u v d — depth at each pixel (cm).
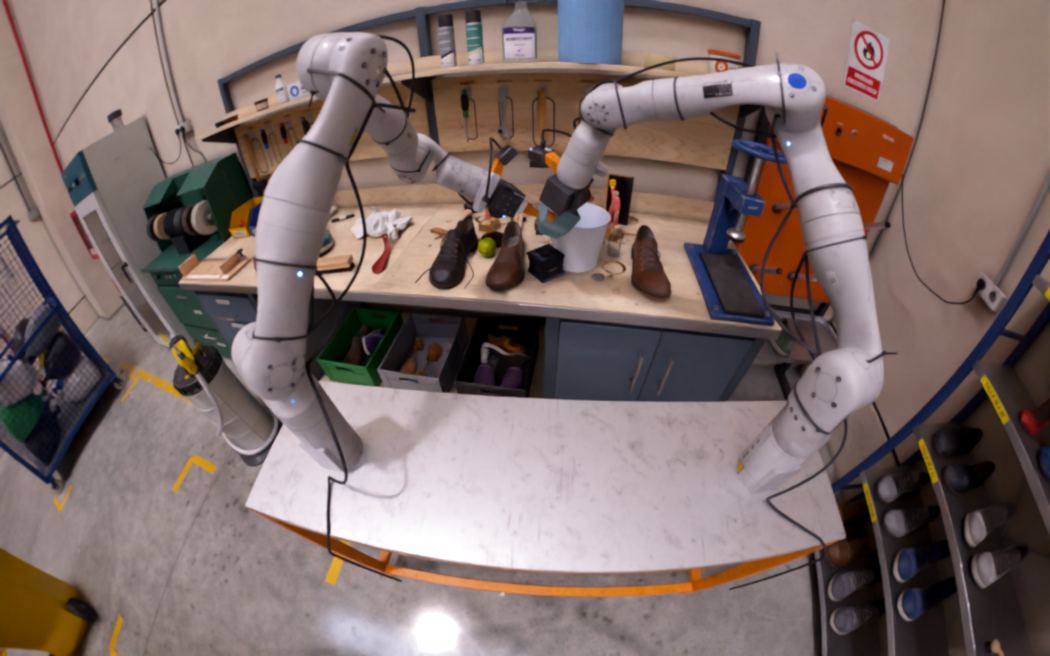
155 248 154.0
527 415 67.9
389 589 108.7
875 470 80.4
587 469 58.8
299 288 38.3
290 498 53.9
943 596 32.8
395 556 118.8
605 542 49.0
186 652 66.7
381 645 91.9
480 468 59.8
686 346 94.6
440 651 92.1
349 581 109.4
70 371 128.5
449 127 119.0
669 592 94.5
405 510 53.8
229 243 137.3
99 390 150.6
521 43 83.5
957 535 33.7
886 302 105.8
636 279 92.4
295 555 114.5
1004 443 34.5
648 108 45.8
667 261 103.8
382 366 148.4
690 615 96.1
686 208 124.6
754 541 45.4
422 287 97.3
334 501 54.2
